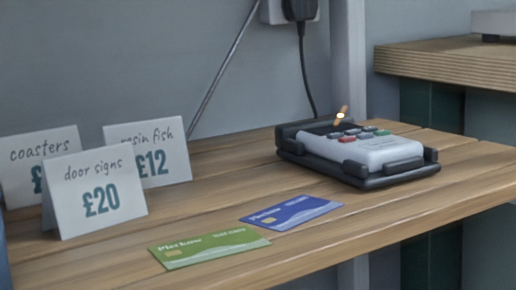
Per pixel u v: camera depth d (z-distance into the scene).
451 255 1.163
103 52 0.837
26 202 0.664
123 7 0.843
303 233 0.588
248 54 0.968
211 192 0.698
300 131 0.790
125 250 0.558
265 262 0.531
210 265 0.528
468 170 0.757
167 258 0.539
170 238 0.582
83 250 0.560
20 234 0.596
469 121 1.106
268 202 0.666
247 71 0.972
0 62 0.765
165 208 0.654
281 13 0.957
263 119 1.004
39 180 0.673
